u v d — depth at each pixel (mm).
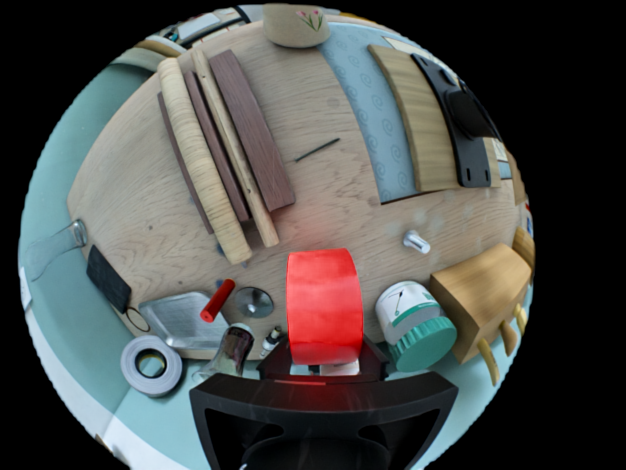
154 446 142
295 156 158
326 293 113
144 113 147
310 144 151
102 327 301
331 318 107
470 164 99
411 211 160
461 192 133
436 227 160
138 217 215
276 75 121
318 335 109
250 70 120
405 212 162
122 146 169
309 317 110
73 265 257
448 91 60
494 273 111
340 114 132
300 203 178
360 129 135
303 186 170
